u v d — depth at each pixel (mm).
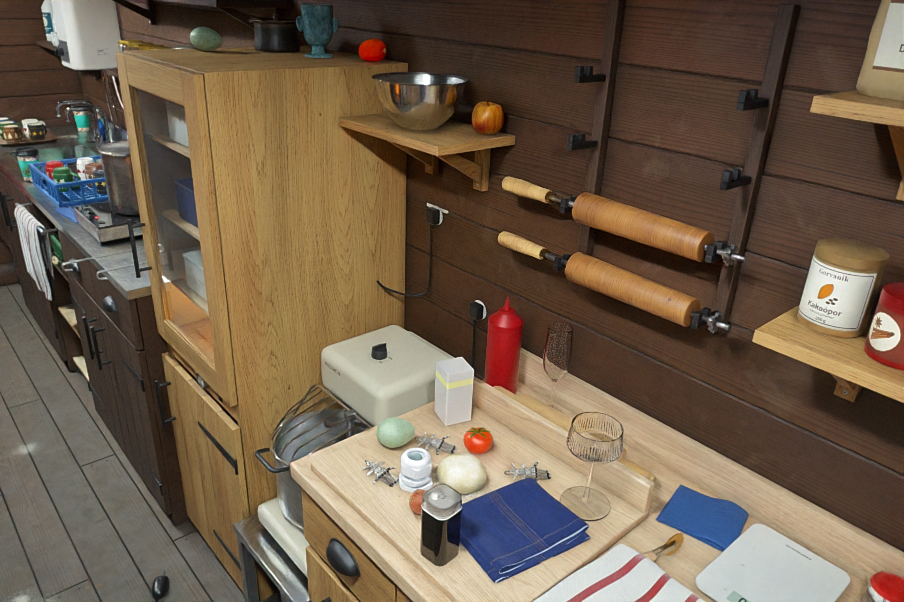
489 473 1310
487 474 1306
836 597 1068
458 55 1563
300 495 1597
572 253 1453
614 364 1441
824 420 1127
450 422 1445
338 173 1677
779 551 1154
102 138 3534
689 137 1185
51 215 2552
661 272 1297
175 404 2087
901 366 870
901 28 807
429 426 1441
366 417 1626
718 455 1289
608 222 1223
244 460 1793
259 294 1647
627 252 1345
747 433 1243
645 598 1006
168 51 1732
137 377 2144
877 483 1086
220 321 1605
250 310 1646
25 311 3792
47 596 2077
